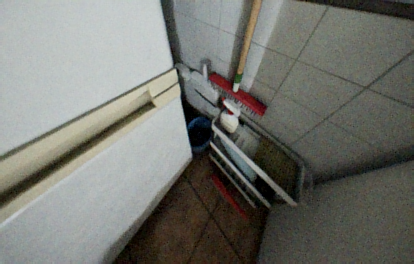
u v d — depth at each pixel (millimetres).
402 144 253
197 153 885
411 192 223
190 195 712
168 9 646
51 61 133
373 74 238
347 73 264
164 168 493
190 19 556
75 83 157
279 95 409
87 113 188
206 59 611
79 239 281
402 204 226
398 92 225
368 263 229
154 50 229
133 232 520
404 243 202
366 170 331
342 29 240
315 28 269
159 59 246
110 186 288
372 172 299
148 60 227
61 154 207
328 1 234
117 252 477
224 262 551
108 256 431
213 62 582
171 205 674
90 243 320
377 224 244
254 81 458
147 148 342
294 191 413
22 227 178
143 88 245
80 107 173
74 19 134
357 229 271
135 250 554
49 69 135
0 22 102
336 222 320
